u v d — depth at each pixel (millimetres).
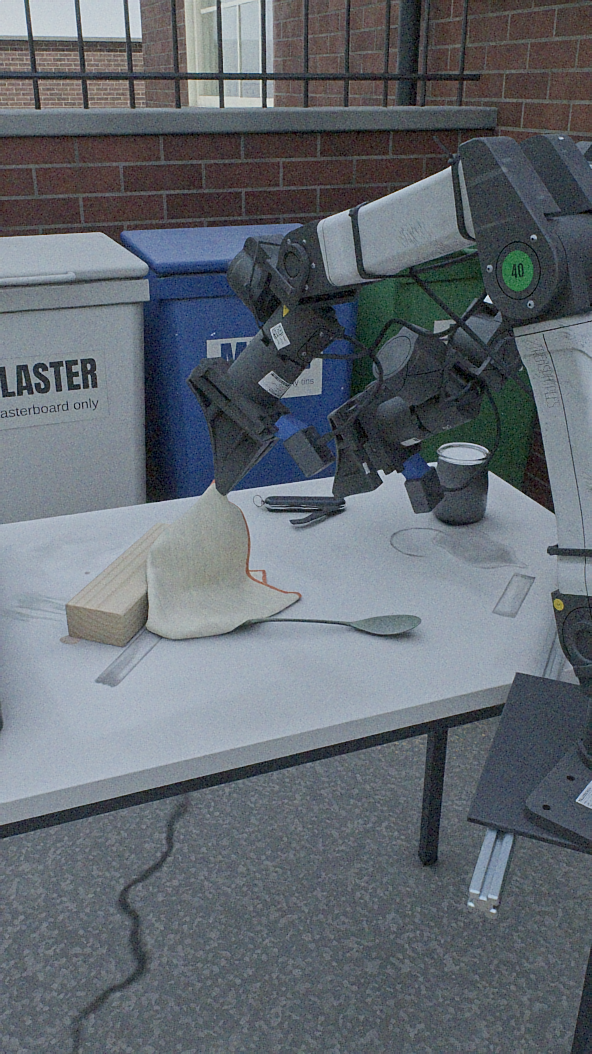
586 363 619
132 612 919
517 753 729
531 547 1114
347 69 2673
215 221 2612
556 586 1027
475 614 973
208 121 2485
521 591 1017
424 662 892
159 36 6266
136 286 1923
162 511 1206
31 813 731
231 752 777
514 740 744
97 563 1075
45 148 2386
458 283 2184
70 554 1096
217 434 928
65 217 2469
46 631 941
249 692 847
